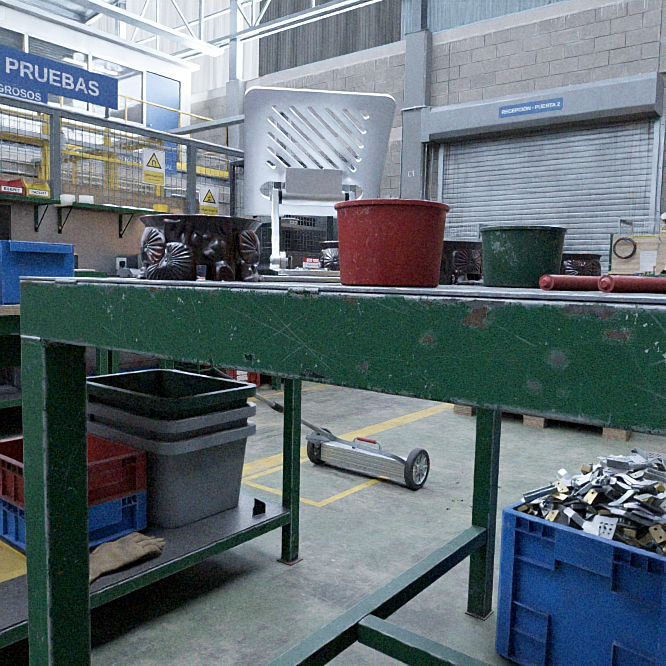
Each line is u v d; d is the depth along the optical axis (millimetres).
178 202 4978
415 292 363
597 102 7927
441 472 2883
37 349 644
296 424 1898
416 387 366
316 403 4413
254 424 1910
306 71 11426
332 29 11002
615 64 8194
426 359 361
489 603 1646
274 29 11725
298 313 419
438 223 444
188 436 1729
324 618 1617
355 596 1734
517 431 3710
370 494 2566
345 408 4265
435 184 9930
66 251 1285
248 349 451
